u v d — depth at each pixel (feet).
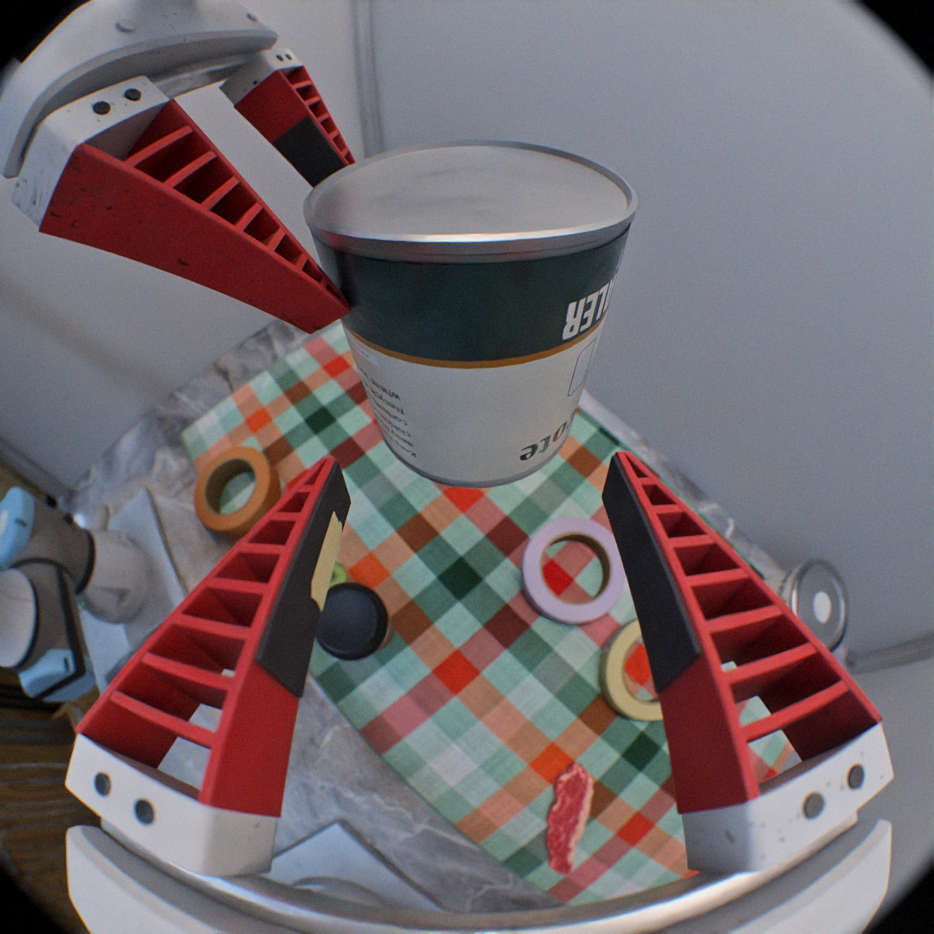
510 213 0.272
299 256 0.272
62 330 0.967
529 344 0.335
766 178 0.558
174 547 1.311
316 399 1.677
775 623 0.168
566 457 1.544
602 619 1.230
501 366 0.353
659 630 0.203
